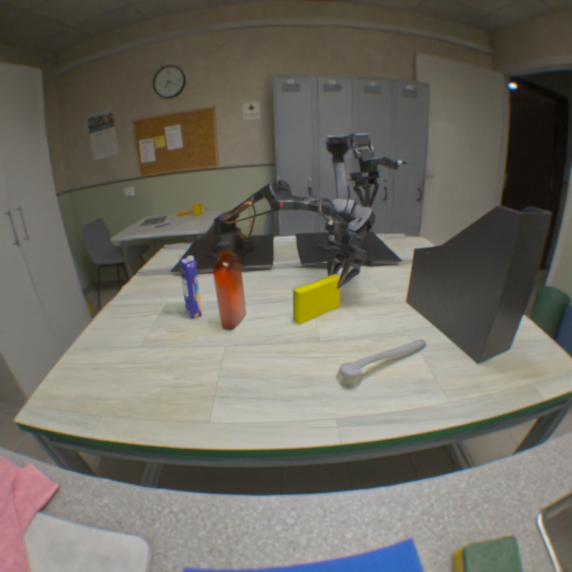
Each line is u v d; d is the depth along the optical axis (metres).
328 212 0.820
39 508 0.220
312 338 0.682
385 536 0.233
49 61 1.747
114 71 2.012
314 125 1.943
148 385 0.547
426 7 1.681
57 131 2.169
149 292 0.928
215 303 0.848
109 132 2.272
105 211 2.616
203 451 0.426
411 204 2.206
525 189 3.052
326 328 0.716
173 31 1.868
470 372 0.535
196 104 2.220
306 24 1.892
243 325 0.741
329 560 0.216
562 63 1.151
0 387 1.304
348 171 2.096
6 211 1.226
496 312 0.493
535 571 0.141
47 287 1.621
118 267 2.737
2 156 1.126
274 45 2.007
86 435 0.422
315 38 1.978
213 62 2.058
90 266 2.879
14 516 0.186
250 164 2.480
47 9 1.051
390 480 1.079
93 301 2.664
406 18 1.846
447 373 0.542
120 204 2.593
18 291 1.350
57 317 1.711
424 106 1.853
